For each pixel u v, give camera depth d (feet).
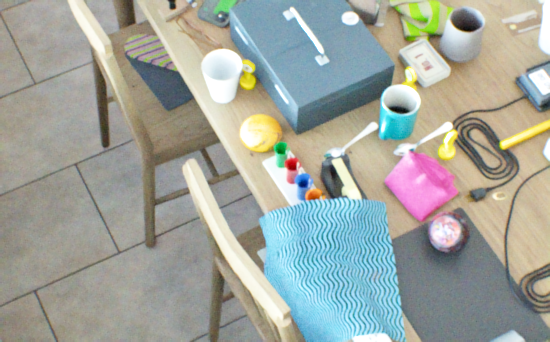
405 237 6.680
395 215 6.781
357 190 6.610
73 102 10.317
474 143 7.091
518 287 6.487
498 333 6.318
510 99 7.294
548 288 6.496
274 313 6.080
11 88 10.411
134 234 9.503
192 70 7.431
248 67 7.186
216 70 7.241
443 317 6.375
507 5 7.770
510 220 6.762
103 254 9.391
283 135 7.125
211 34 7.613
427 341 6.289
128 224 9.560
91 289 9.200
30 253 9.395
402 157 7.028
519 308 6.409
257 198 6.906
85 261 9.352
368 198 6.852
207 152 9.201
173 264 9.336
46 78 10.480
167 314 9.070
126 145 10.037
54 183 9.801
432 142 7.095
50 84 10.438
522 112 7.233
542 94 7.162
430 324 6.350
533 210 6.803
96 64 8.977
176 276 9.271
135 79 8.601
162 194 9.736
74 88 10.411
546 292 6.481
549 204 6.828
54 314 9.069
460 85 7.361
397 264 6.574
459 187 6.899
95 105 10.297
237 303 9.128
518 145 7.082
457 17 7.374
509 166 6.990
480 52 7.524
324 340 6.615
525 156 7.034
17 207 9.658
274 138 6.992
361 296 6.336
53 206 9.664
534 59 7.490
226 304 9.122
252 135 6.982
